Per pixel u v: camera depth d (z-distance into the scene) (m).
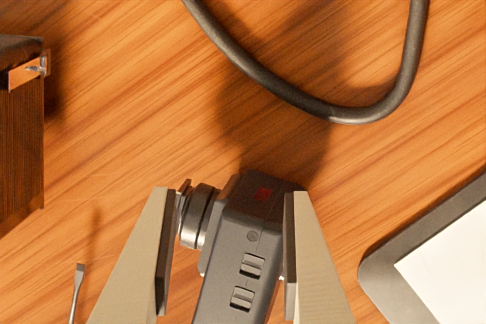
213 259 0.373
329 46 0.397
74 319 0.452
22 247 0.446
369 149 0.405
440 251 0.407
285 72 0.403
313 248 0.214
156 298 0.209
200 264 0.386
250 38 0.401
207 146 0.417
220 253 0.372
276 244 0.367
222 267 0.374
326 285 0.203
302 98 0.398
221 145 0.416
